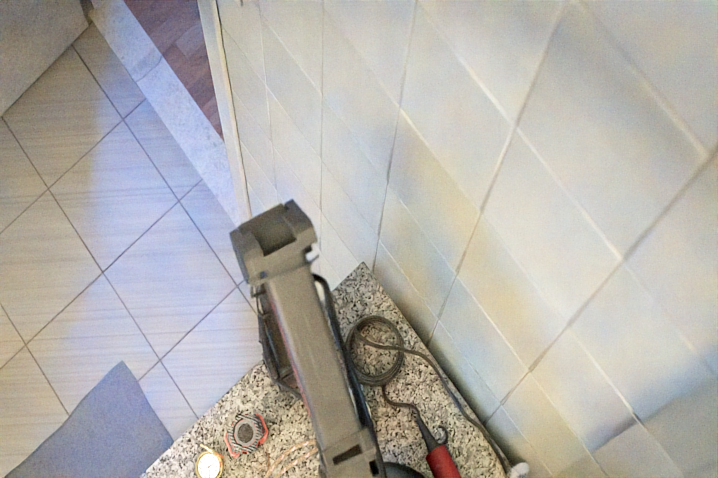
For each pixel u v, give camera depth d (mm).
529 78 646
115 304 2172
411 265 1122
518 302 893
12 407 2146
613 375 800
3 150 2272
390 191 1036
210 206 2199
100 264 2195
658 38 506
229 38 1257
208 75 2264
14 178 2255
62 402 2139
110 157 2244
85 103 2277
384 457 1185
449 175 865
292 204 839
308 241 782
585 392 875
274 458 1196
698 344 649
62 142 2263
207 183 2210
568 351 855
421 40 757
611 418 856
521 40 627
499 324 973
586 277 741
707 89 495
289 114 1212
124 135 2252
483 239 881
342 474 834
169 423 2108
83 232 2213
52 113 2280
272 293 794
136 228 2204
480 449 1177
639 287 676
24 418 2138
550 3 575
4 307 2194
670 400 734
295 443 1198
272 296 796
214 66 1375
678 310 647
